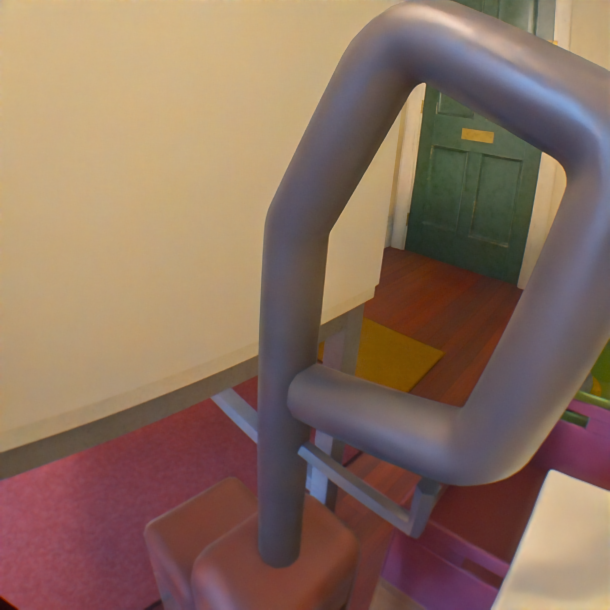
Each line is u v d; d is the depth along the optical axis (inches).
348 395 5.01
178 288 12.68
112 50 10.22
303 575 5.79
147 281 11.67
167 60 11.75
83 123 9.73
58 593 13.58
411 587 14.57
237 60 13.98
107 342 10.42
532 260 83.45
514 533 18.87
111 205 10.60
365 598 18.81
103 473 25.30
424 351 57.41
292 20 15.89
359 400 4.87
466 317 70.23
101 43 9.91
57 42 8.86
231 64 13.80
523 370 3.30
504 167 90.23
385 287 81.48
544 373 3.16
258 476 6.09
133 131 11.05
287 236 5.56
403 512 4.54
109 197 10.53
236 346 15.01
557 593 4.11
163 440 31.74
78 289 9.71
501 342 3.76
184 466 29.15
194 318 13.27
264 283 5.84
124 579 16.41
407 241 105.62
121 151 10.78
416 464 3.90
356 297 22.45
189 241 13.00
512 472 3.40
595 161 3.11
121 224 10.89
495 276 89.29
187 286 12.99
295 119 16.71
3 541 15.36
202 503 9.24
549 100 3.36
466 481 3.52
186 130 12.61
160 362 12.04
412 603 14.35
